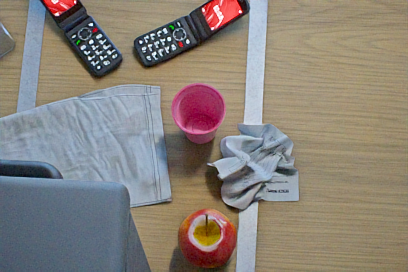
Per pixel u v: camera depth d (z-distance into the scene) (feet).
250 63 5.398
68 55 5.449
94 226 3.833
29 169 4.221
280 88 5.360
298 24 5.454
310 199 5.194
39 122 5.313
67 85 5.403
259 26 5.452
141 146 5.279
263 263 5.114
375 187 5.200
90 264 3.794
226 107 5.341
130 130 5.283
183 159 5.273
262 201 5.200
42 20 5.503
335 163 5.241
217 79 5.385
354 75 5.366
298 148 5.269
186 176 5.248
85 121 5.301
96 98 5.329
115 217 3.843
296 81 5.367
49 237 3.827
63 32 5.485
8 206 3.864
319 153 5.258
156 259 5.137
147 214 5.201
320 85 5.357
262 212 5.184
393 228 5.140
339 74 5.370
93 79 5.408
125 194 3.880
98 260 3.797
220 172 5.097
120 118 5.274
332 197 5.193
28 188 3.881
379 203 5.177
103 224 3.833
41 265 3.799
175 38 5.412
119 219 3.844
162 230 5.176
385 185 5.201
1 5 5.540
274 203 5.195
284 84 5.365
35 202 3.865
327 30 5.439
